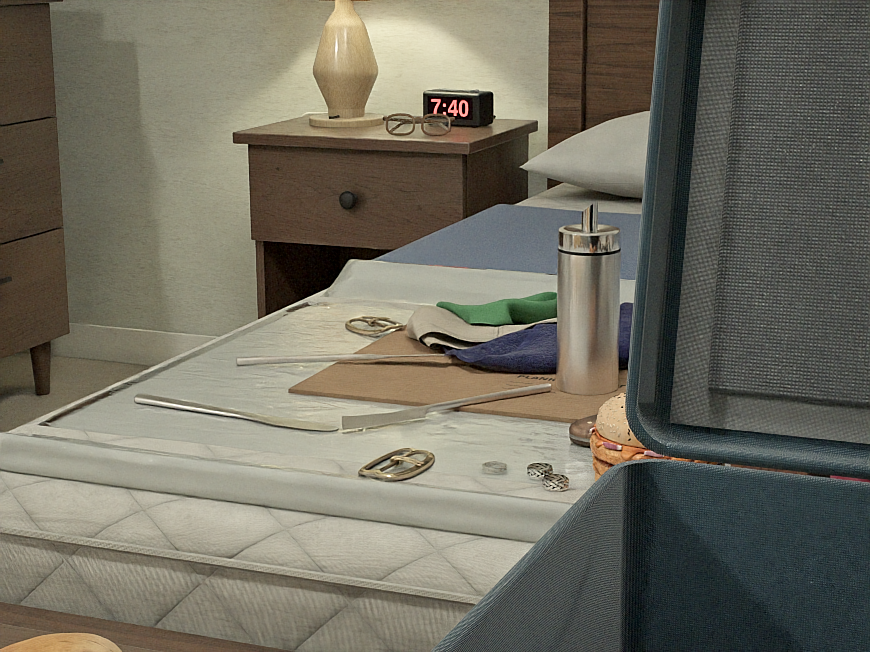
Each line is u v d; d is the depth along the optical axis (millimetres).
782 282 1014
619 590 993
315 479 1373
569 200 2778
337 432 1501
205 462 1419
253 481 1369
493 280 2148
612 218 2573
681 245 1044
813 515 958
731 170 1027
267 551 1271
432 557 1227
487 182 3125
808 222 1009
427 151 2999
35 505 1351
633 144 2699
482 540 1234
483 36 3355
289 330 1886
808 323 1008
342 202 3072
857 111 1000
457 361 1720
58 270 3518
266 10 3524
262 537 1278
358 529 1263
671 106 1022
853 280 999
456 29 3373
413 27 3407
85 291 3855
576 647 917
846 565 958
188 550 1296
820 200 1007
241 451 1448
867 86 999
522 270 2184
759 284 1019
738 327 1023
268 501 1320
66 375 3745
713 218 1035
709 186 1037
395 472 1389
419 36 3407
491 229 2475
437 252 2300
